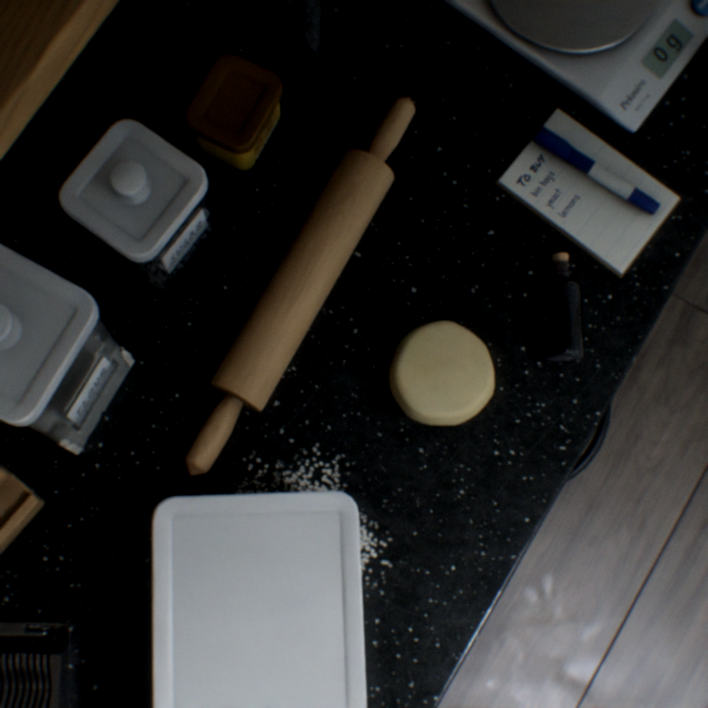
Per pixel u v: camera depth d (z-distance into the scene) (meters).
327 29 1.103
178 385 1.016
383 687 0.958
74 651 0.959
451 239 1.054
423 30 1.105
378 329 1.032
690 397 1.954
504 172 1.069
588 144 1.072
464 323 1.035
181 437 1.005
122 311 1.031
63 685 0.937
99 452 1.000
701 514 1.907
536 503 0.998
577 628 1.858
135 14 1.097
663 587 1.877
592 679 1.839
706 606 1.871
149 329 1.028
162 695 0.857
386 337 1.031
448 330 0.987
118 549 0.981
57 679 0.925
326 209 1.004
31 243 1.045
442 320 1.035
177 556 0.884
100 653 0.960
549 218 1.054
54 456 0.999
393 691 0.957
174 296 1.035
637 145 1.081
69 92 1.060
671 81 1.084
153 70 1.089
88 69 1.070
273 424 1.009
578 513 1.903
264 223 1.054
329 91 1.087
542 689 1.834
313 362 1.024
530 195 1.059
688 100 1.093
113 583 0.974
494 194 1.066
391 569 0.982
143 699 0.951
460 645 0.968
